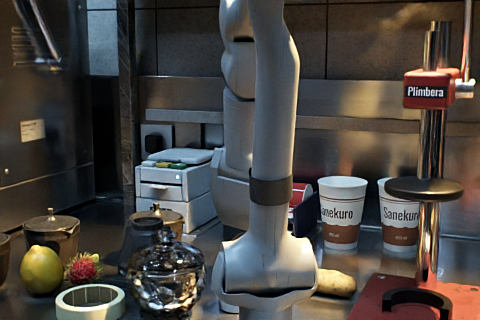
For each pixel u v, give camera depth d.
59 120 1.345
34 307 0.900
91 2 1.488
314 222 1.277
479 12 1.166
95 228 1.288
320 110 1.286
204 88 1.380
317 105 1.287
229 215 0.943
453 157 1.200
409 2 1.212
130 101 1.423
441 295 0.865
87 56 1.418
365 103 1.248
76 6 1.370
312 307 0.899
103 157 1.516
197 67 1.409
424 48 0.785
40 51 1.275
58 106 1.338
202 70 1.406
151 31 1.439
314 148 1.305
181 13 1.402
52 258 0.925
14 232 1.261
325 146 1.295
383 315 0.844
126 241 0.941
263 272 0.726
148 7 1.432
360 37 1.258
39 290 0.923
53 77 1.317
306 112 1.299
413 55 1.224
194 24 1.394
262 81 0.647
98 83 1.485
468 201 1.204
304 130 1.307
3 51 1.182
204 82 1.378
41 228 1.002
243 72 0.830
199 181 1.268
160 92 1.425
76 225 1.025
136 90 1.441
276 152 0.673
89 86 1.433
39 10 1.223
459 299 0.896
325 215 1.149
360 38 1.258
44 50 1.286
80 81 1.401
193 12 1.390
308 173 1.320
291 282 0.736
